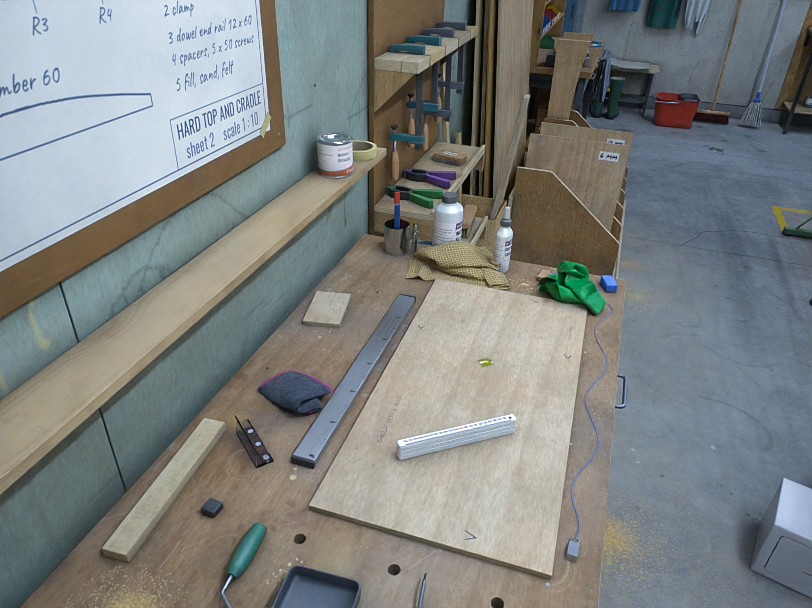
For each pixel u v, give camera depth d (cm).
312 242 162.1
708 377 264.8
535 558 95.5
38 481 89.5
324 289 163.3
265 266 140.7
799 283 335.9
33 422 76.9
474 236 244.0
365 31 167.7
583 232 291.6
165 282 106.1
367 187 192.4
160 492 103.2
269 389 126.9
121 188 91.5
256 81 119.7
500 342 143.2
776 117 600.7
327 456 113.7
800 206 427.1
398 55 175.8
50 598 89.1
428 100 228.7
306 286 164.0
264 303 143.7
